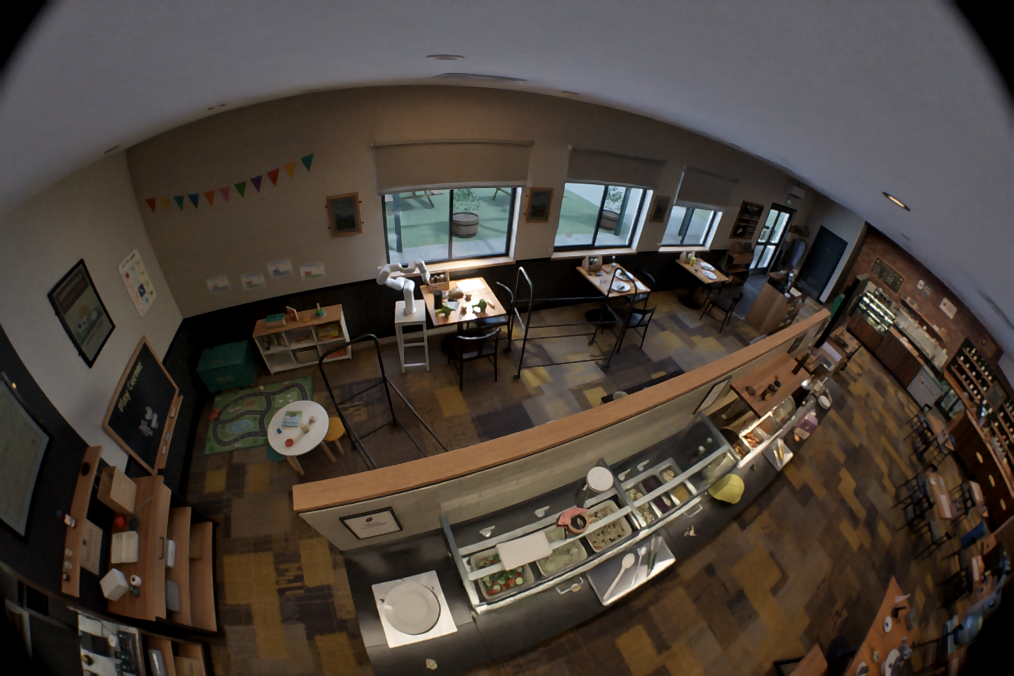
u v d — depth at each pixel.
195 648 1.015
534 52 0.642
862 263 6.397
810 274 7.185
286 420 2.521
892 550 1.701
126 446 1.446
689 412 2.051
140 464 1.591
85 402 1.087
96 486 0.986
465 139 2.950
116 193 1.440
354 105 2.373
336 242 3.181
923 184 0.215
